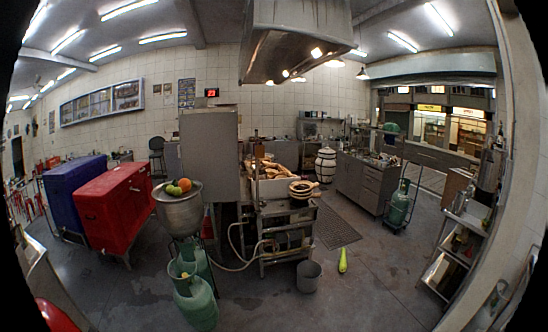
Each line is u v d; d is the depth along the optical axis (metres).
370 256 1.749
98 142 3.313
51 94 1.929
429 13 1.483
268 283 1.505
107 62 2.904
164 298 1.105
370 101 5.160
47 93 1.726
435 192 3.138
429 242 1.681
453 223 1.863
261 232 1.432
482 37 0.963
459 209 0.834
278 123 4.797
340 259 1.710
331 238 2.182
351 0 1.994
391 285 1.262
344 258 1.695
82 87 2.705
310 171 5.066
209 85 4.095
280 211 1.450
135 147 3.785
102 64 2.848
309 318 1.104
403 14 1.877
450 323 0.340
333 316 1.092
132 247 1.611
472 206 0.766
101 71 2.916
